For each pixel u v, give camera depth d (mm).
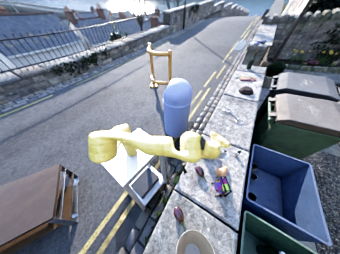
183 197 862
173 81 1751
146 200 1557
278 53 4143
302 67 3980
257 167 1336
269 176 1363
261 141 1532
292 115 1237
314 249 1410
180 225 762
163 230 748
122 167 987
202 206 829
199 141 410
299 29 3933
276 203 1203
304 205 1002
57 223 1360
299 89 1527
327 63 4031
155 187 1653
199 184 910
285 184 1258
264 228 889
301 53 4195
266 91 3354
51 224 1445
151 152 411
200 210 809
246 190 968
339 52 3901
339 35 3730
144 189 1547
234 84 1840
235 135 1205
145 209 1625
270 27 3872
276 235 863
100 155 416
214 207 818
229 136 1199
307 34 3928
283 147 1448
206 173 962
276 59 4258
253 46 2938
